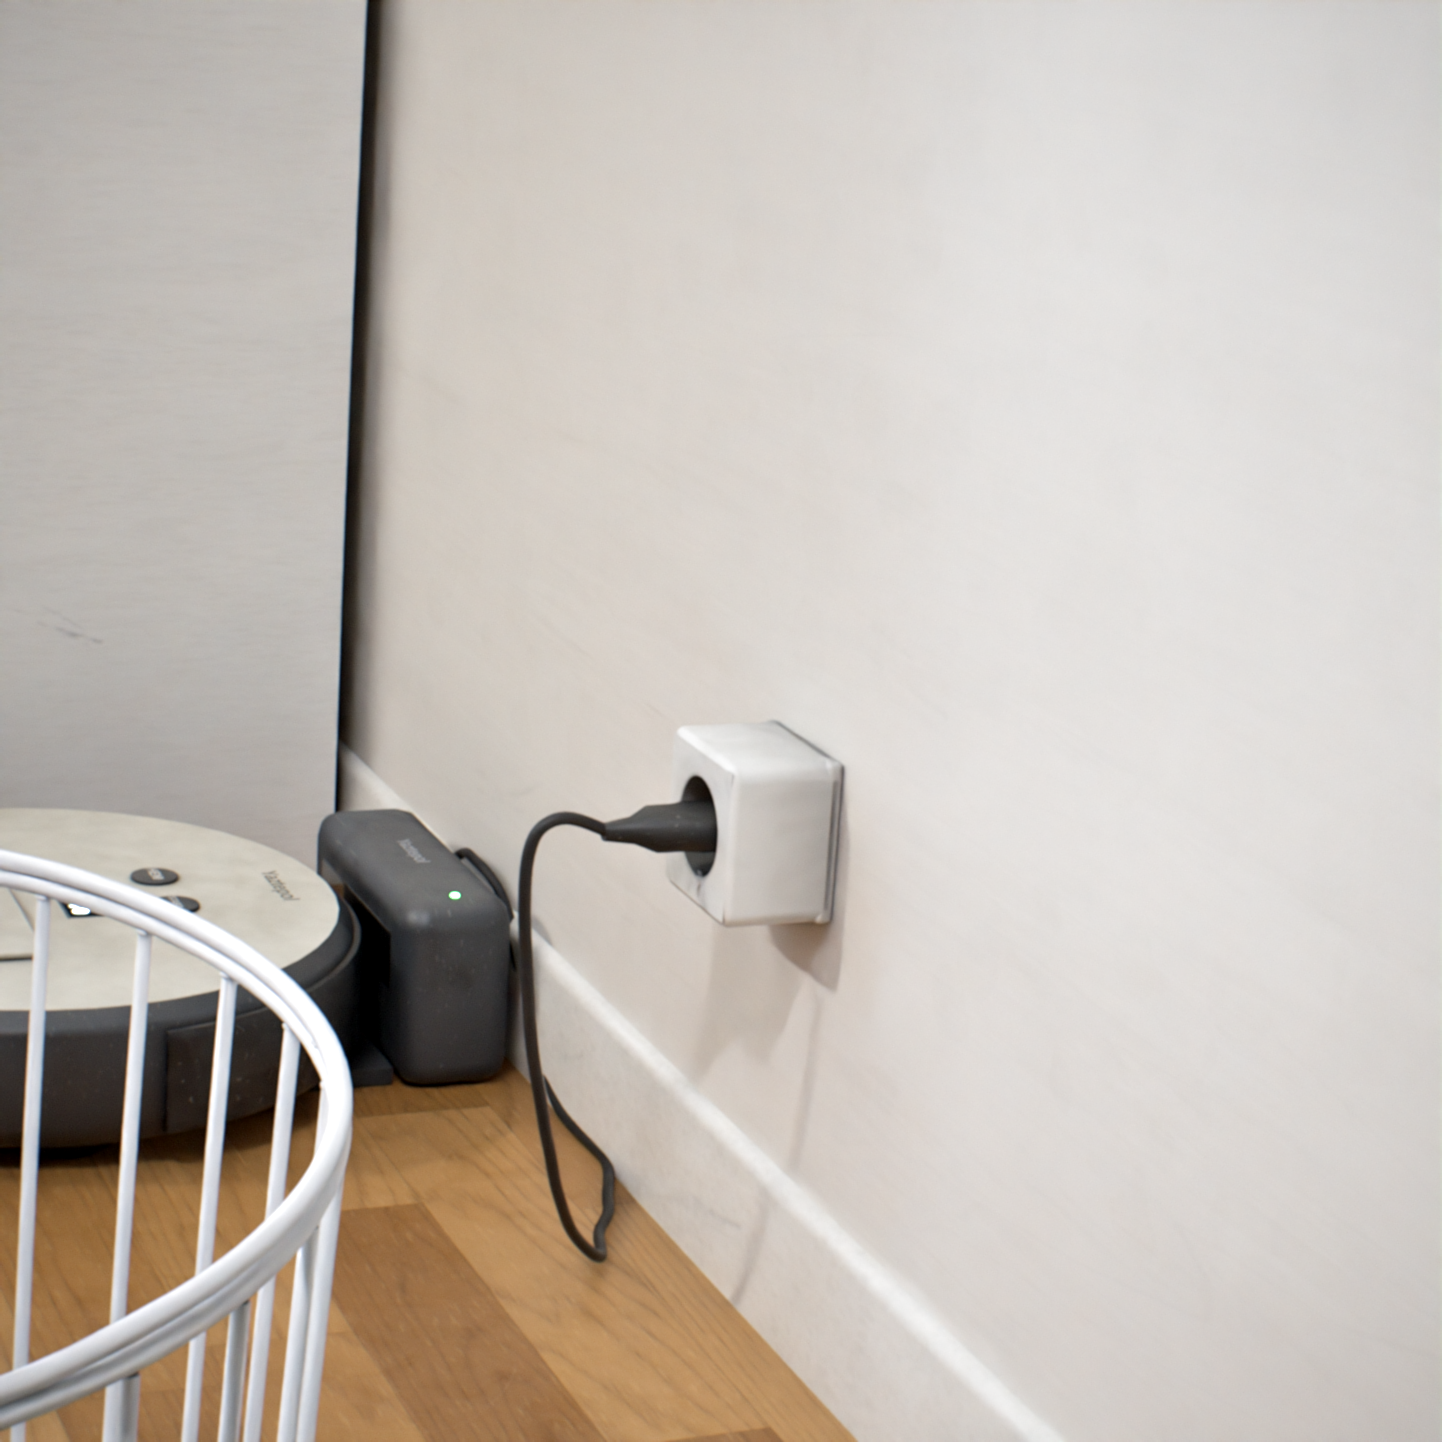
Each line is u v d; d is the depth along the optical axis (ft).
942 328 3.865
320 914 5.193
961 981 3.898
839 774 4.171
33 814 5.584
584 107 4.927
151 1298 4.423
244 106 5.704
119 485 5.804
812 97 4.170
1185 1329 3.444
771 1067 4.436
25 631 5.809
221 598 5.935
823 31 4.130
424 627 5.768
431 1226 4.720
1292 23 3.137
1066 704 3.629
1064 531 3.615
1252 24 3.204
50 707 5.865
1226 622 3.311
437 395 5.644
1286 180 3.164
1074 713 3.613
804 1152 4.347
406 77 5.736
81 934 5.019
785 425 4.296
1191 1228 3.425
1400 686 3.030
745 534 4.435
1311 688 3.171
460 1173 4.912
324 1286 2.380
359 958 5.148
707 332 4.525
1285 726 3.217
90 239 5.663
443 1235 4.693
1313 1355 3.213
